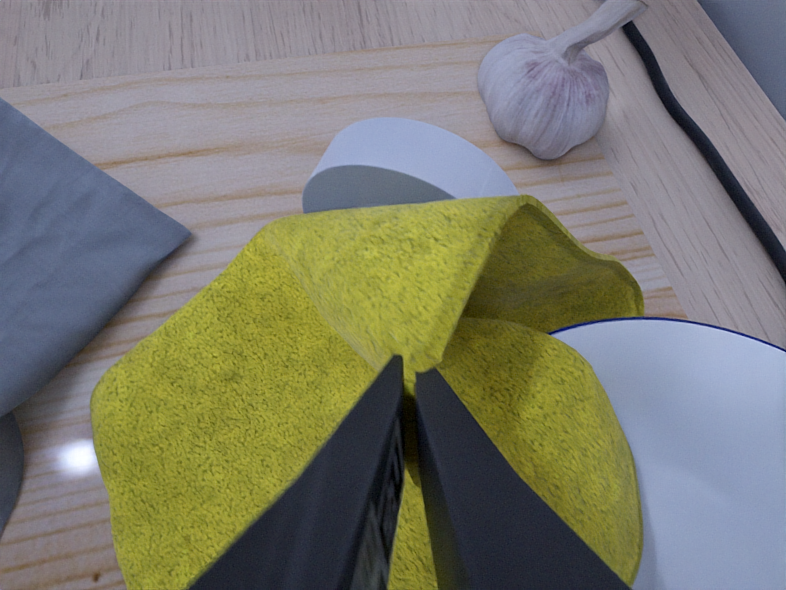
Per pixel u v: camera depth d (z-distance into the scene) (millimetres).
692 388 157
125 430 149
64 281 182
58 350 168
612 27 190
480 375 136
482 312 180
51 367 166
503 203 113
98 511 158
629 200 231
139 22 257
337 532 56
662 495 169
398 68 251
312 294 132
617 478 135
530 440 124
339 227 129
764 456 161
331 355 169
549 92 200
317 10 271
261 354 167
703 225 228
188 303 166
